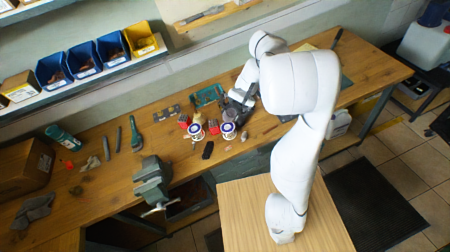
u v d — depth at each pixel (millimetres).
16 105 940
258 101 1257
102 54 980
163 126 1271
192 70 1368
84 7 926
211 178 1231
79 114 1282
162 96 1422
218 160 1070
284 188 438
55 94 939
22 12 706
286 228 554
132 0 975
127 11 998
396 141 1858
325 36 1512
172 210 1694
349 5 1483
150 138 1233
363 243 1466
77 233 973
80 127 1349
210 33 1203
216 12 1055
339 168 1803
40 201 1056
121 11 989
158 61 1216
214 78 1451
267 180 941
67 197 1095
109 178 1119
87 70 930
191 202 1685
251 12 1207
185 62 1261
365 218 1552
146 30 1068
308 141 359
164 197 921
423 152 1762
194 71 1379
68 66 924
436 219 1478
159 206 916
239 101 674
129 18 1022
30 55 975
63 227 1002
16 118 1130
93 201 1055
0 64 955
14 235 1021
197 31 1165
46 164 1190
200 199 1688
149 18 1055
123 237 1641
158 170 934
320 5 1341
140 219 1308
